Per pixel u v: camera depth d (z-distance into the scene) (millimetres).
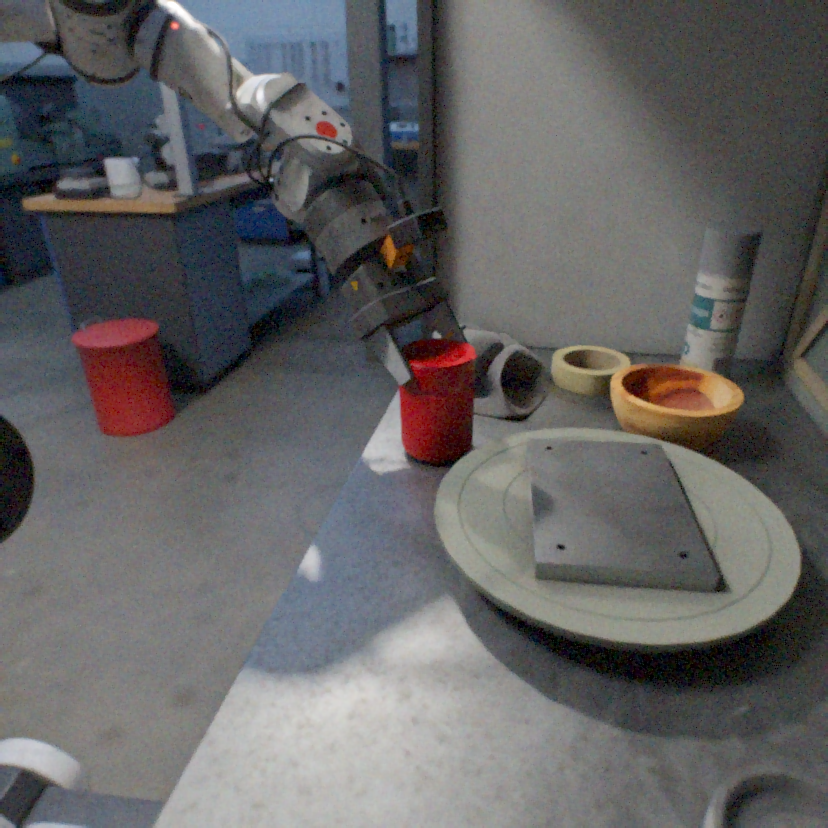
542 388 861
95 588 1758
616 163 854
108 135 5548
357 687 434
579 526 502
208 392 2906
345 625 485
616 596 454
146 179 3155
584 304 949
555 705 418
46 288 4564
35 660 1536
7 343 3546
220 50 648
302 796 367
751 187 832
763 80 777
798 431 741
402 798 365
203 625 1627
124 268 2667
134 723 1376
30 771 1091
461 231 940
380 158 2718
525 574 477
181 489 2193
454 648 462
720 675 437
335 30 5375
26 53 5192
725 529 520
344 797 366
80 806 1049
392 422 781
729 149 818
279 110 621
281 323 3763
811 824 319
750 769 346
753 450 704
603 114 831
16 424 2657
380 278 644
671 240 883
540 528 501
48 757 1112
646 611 441
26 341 3569
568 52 808
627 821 351
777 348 912
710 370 851
